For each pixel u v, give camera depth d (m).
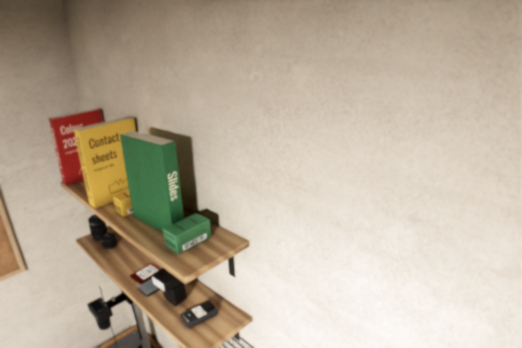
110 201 1.194
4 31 1.272
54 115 1.507
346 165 0.680
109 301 1.478
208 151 0.973
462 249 0.563
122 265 1.321
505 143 0.472
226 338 1.002
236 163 0.906
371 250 0.696
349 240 0.728
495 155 0.487
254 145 0.841
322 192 0.741
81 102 1.546
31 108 1.425
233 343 1.216
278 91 0.741
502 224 0.506
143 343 1.664
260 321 1.052
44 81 1.436
